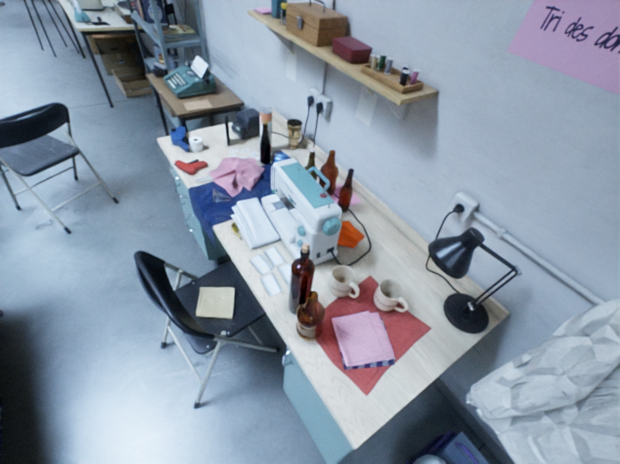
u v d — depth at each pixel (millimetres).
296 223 1311
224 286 1544
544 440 706
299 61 1702
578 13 756
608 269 890
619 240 846
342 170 1669
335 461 1245
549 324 1087
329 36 1296
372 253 1359
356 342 1065
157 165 2841
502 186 1045
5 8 5136
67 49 4362
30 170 1966
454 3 965
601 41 742
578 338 561
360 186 1593
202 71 2280
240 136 1849
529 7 824
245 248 1307
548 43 817
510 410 739
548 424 691
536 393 667
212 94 2365
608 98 765
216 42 2493
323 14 1268
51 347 1690
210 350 1332
